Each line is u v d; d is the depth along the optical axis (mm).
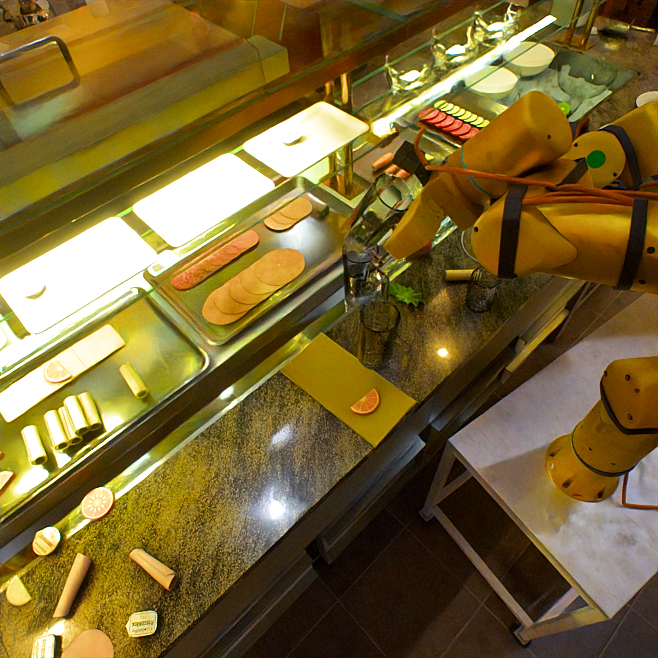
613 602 978
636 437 859
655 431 826
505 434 1192
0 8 2414
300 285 1158
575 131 1016
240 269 1222
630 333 1342
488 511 1773
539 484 1119
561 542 1046
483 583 1640
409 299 1200
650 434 840
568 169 688
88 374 1064
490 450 1171
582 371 1281
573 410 1219
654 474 1119
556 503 1093
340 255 1209
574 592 1435
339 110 1156
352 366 1100
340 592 1646
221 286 1192
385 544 1726
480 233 634
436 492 1463
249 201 982
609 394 864
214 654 1148
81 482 966
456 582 1646
